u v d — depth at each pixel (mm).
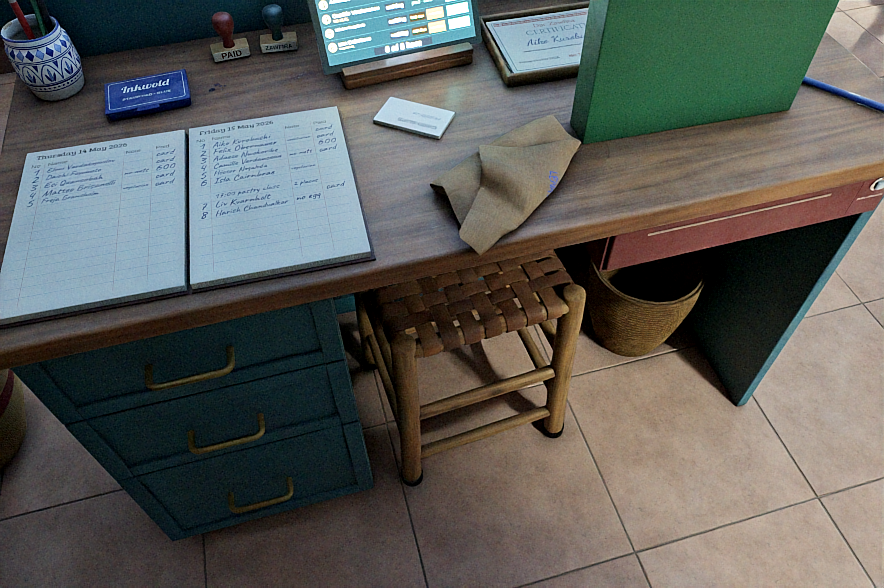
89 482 1430
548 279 1158
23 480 1435
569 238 837
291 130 928
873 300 1707
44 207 839
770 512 1373
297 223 817
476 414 1519
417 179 882
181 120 966
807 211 974
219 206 837
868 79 1007
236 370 913
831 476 1417
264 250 790
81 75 1006
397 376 1114
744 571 1301
